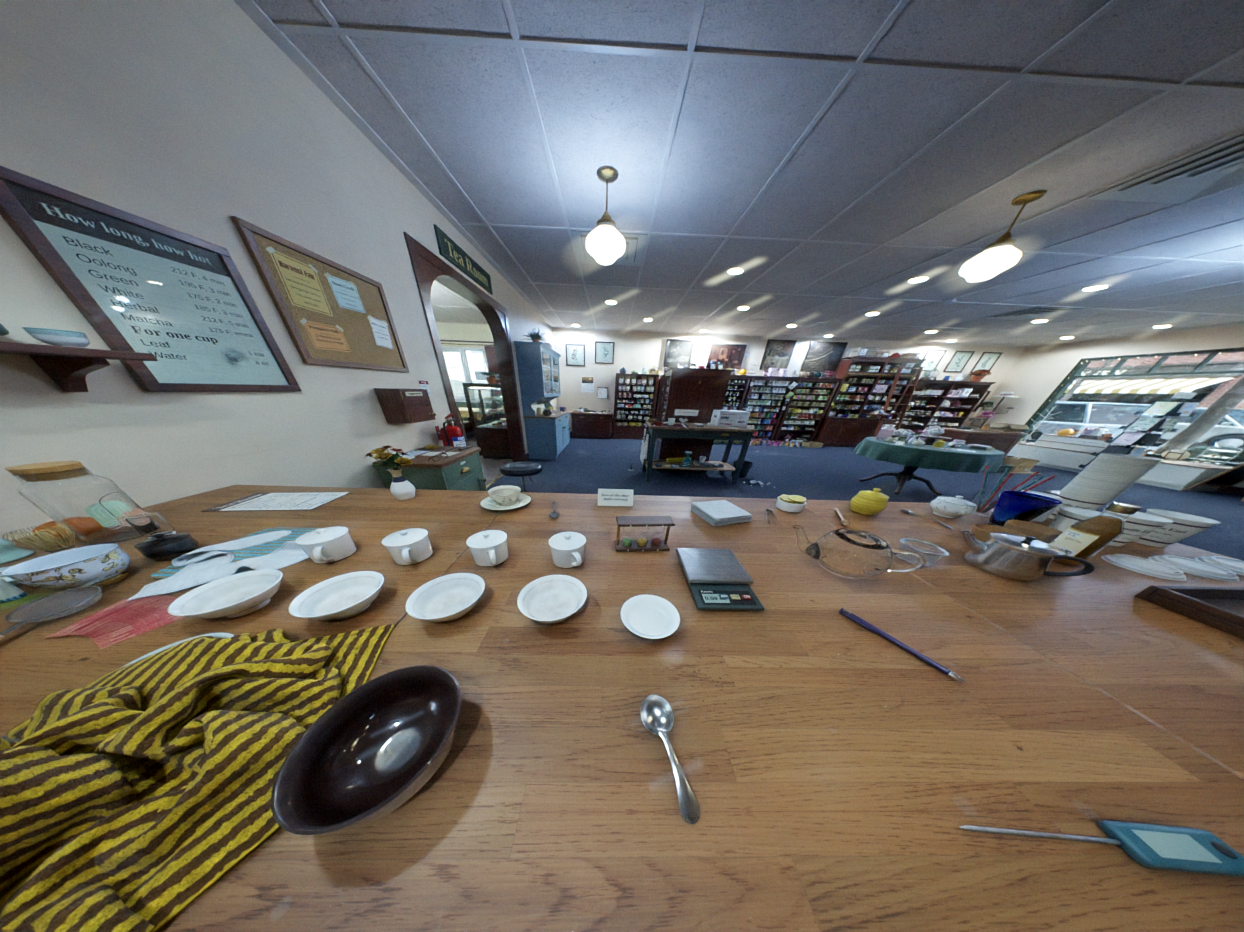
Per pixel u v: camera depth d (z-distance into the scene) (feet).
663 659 1.215
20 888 0.579
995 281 8.880
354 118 4.120
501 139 4.413
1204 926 0.630
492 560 1.669
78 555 1.531
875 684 1.140
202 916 0.600
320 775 0.763
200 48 2.676
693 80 3.483
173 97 2.531
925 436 10.150
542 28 3.030
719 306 12.398
